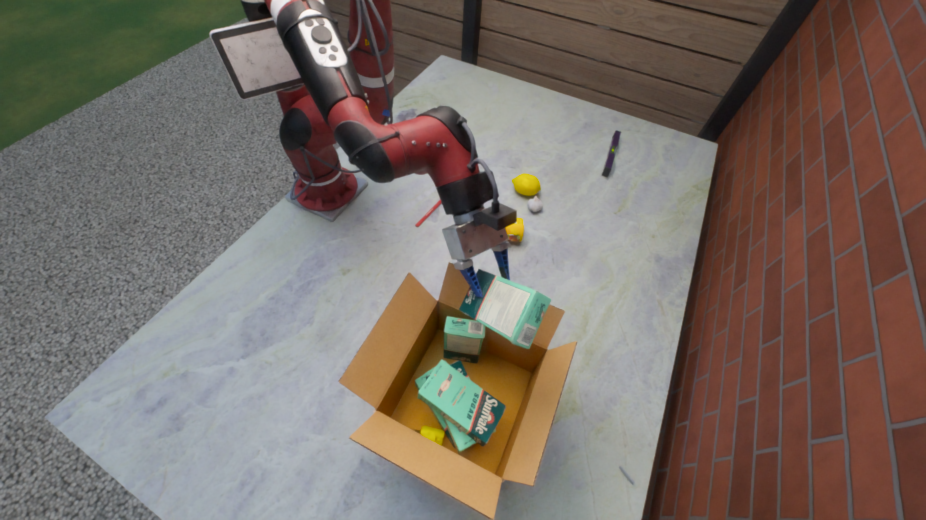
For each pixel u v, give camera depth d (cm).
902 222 57.6
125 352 97.5
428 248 119.4
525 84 173.5
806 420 59.1
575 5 169.6
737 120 158.4
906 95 68.2
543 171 141.0
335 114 57.4
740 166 132.9
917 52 70.1
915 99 65.7
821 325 64.7
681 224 128.4
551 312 79.4
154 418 88.9
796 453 58.2
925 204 55.0
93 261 199.6
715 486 73.1
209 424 88.5
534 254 119.3
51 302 185.5
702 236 139.7
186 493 80.7
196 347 98.9
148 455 84.5
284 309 105.9
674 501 84.1
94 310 183.9
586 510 81.3
